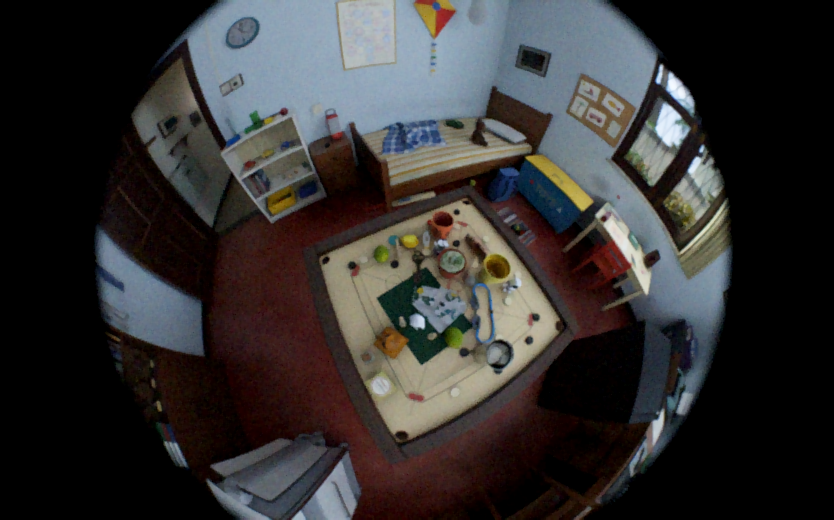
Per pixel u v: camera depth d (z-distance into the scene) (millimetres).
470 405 439
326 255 703
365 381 479
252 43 391
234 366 898
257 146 1141
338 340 521
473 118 1942
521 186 1769
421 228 766
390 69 1176
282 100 970
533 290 630
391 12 652
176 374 333
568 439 572
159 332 397
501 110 1786
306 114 1199
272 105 951
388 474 634
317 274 633
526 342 531
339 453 608
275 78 775
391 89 1365
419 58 1156
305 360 1027
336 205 1724
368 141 1520
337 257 694
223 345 965
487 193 1787
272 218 1580
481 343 542
